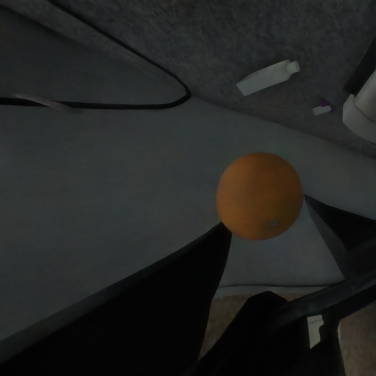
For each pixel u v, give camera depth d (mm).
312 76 247
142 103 241
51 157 189
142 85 254
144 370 54
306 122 363
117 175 194
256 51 200
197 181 226
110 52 239
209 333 166
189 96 254
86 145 199
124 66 257
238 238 230
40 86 214
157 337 55
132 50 225
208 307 67
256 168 81
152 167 208
